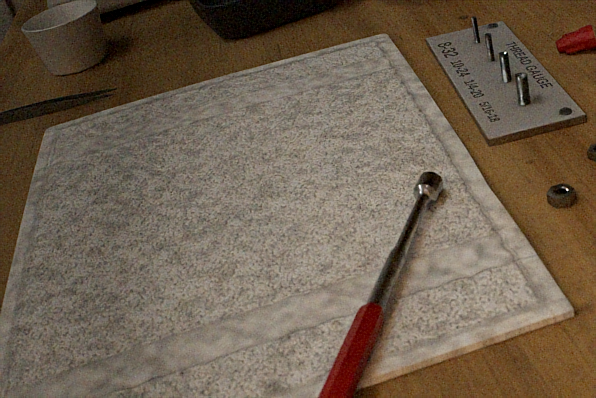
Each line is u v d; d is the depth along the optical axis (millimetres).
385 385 321
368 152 461
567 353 325
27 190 485
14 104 602
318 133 486
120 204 447
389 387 320
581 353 325
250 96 541
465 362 327
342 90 531
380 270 373
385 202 417
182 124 519
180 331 353
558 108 476
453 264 371
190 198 443
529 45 568
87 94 582
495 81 513
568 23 593
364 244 390
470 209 404
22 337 361
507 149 456
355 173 444
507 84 508
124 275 391
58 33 605
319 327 346
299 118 505
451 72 531
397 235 393
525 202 413
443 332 335
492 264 368
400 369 322
